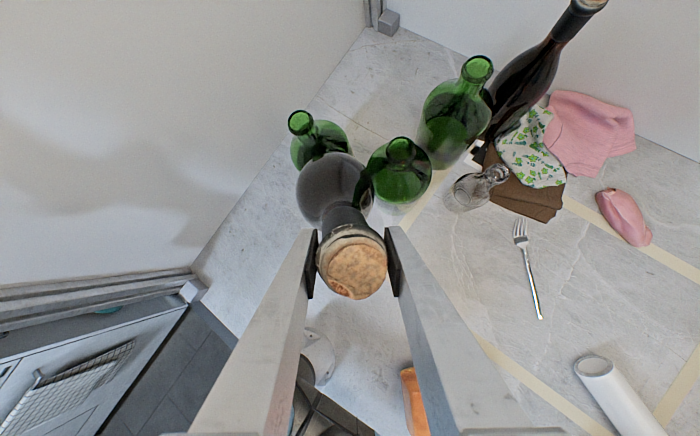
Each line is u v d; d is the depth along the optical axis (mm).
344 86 623
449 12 511
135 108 325
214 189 532
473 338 65
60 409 945
